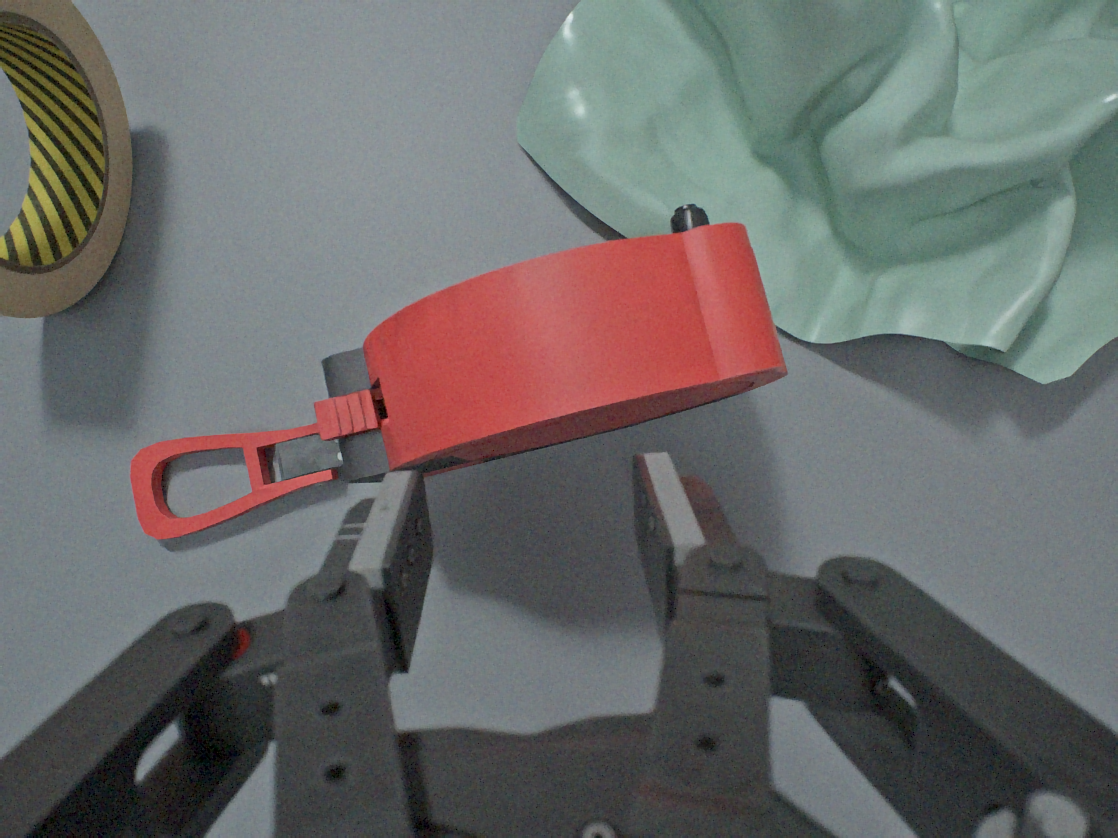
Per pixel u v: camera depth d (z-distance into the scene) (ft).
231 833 0.873
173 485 0.914
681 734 0.236
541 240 0.955
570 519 0.919
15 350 0.928
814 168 0.933
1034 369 0.854
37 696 0.885
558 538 0.916
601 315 0.524
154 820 0.307
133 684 0.295
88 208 0.886
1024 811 0.240
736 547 0.364
